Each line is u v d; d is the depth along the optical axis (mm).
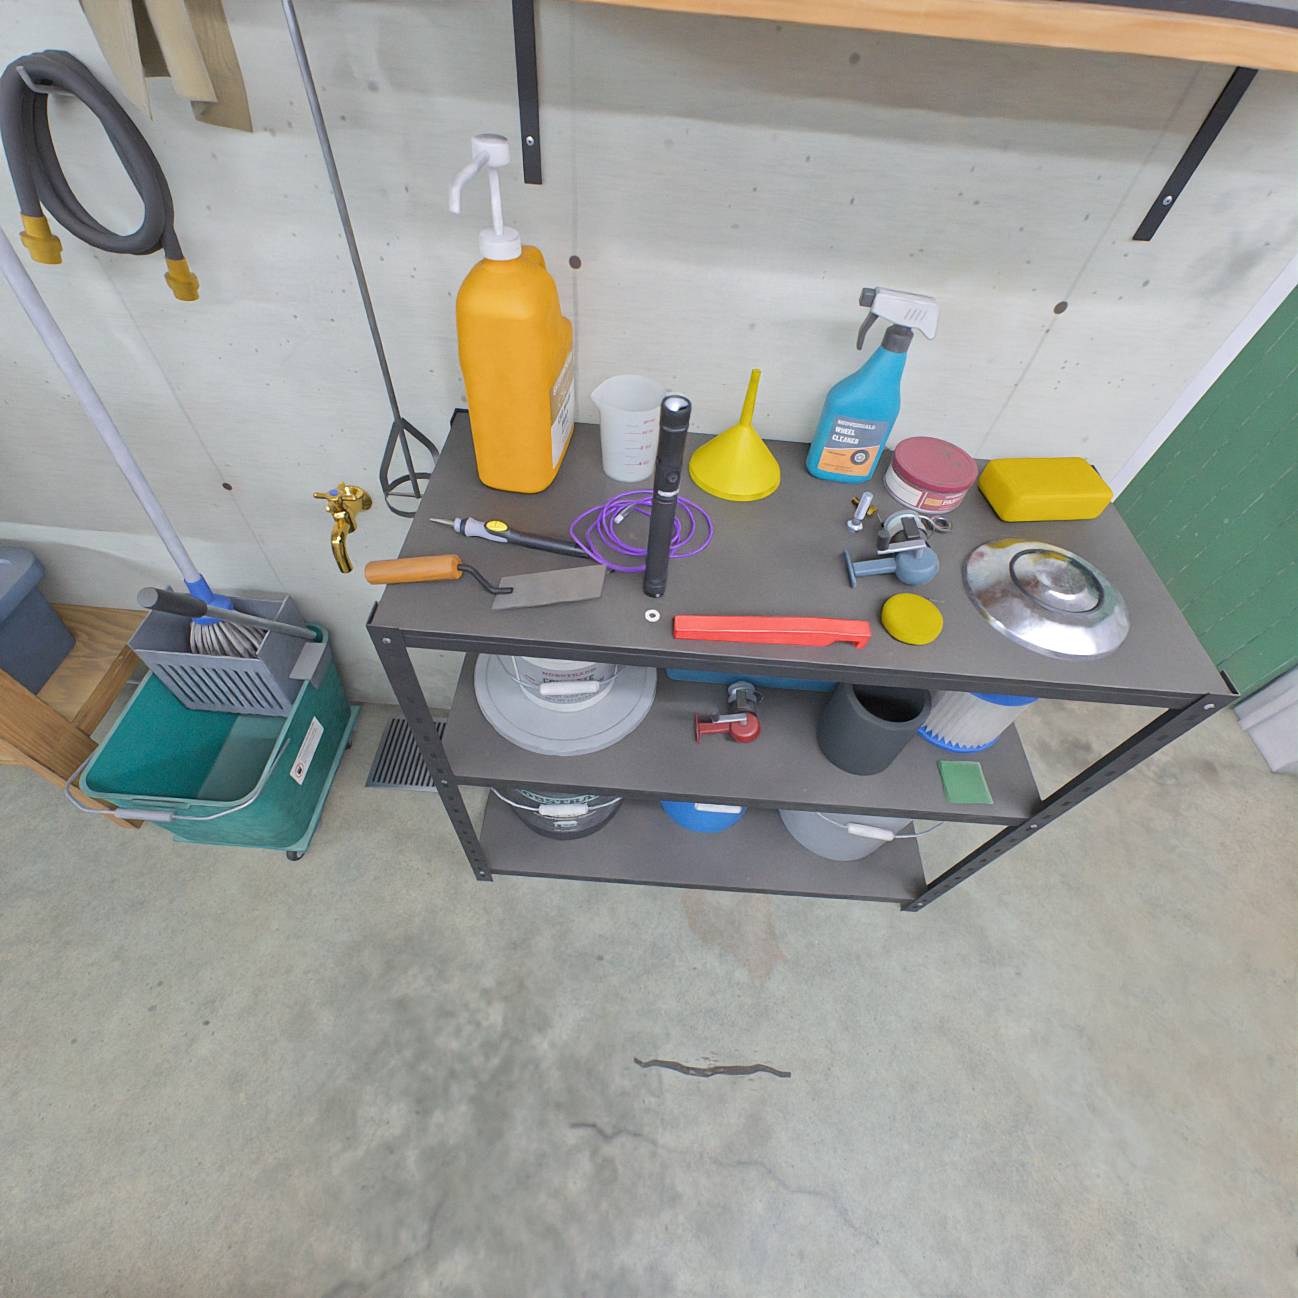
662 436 575
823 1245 1056
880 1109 1175
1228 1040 1285
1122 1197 1121
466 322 664
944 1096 1194
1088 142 665
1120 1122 1188
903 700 998
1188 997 1329
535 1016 1231
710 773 1005
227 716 1453
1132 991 1329
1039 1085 1215
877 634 731
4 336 898
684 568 776
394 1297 987
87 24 633
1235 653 1755
